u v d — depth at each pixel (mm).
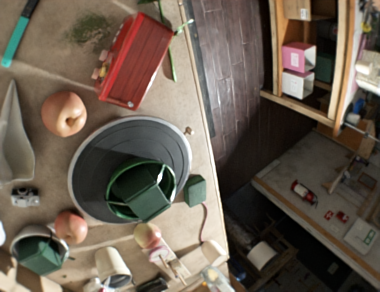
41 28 252
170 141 459
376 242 1500
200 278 1166
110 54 306
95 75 324
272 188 2434
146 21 264
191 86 471
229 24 1430
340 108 1226
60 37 278
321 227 1854
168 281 896
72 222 393
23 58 256
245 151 2283
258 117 2136
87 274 571
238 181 2497
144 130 411
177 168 509
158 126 425
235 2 1357
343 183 2199
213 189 706
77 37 294
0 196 319
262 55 1761
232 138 2056
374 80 1009
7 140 286
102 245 548
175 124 497
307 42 1652
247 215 3158
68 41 289
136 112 428
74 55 307
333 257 3417
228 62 1599
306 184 2350
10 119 271
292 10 1257
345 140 2581
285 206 2205
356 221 1672
